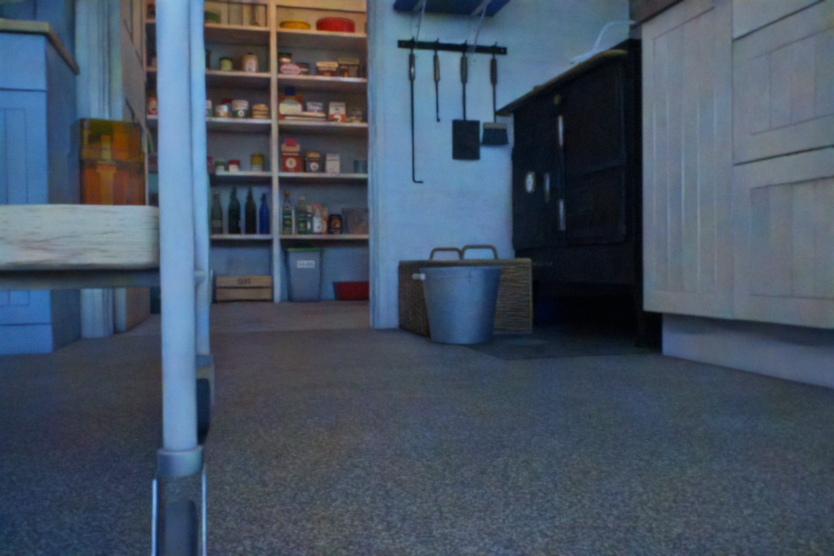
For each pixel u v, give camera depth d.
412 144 2.604
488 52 2.712
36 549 0.596
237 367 1.655
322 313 3.483
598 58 1.903
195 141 1.017
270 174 4.472
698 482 0.756
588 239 2.097
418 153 2.657
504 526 0.636
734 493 0.719
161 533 0.455
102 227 0.490
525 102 2.502
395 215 2.639
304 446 0.925
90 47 2.366
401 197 2.644
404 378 1.468
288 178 4.612
